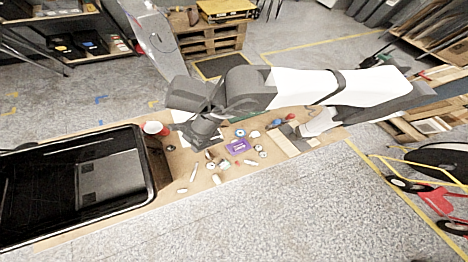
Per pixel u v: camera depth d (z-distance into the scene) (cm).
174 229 103.3
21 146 124.7
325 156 133.3
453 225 103.3
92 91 159.9
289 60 197.8
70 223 28.9
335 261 97.7
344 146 138.9
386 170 129.1
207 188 50.7
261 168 54.7
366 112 20.0
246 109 17.6
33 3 133.4
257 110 19.2
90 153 47.8
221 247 99.1
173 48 122.9
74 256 94.2
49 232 27.1
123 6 97.4
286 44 215.4
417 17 195.7
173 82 15.7
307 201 114.7
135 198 36.8
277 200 114.3
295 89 14.7
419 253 101.4
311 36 228.0
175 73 151.3
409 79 124.1
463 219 102.5
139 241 99.1
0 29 142.8
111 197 47.8
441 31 203.5
